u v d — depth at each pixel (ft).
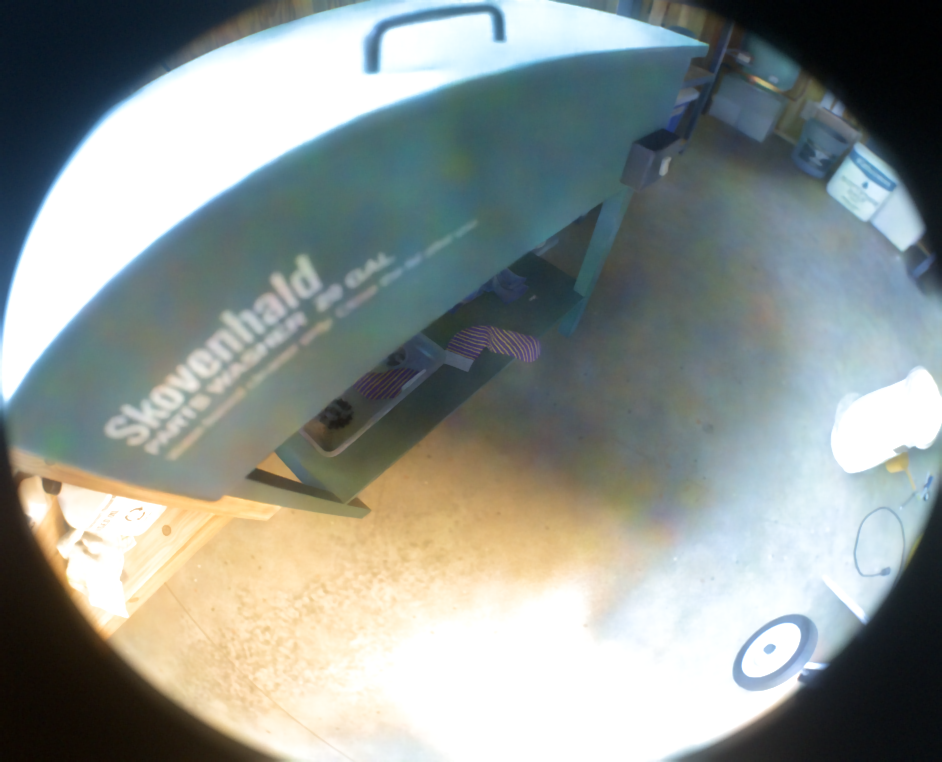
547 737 2.092
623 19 1.070
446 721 2.183
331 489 2.363
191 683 2.101
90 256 0.413
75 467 0.545
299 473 2.399
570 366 3.507
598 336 3.638
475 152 0.855
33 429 0.408
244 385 0.871
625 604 2.639
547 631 2.563
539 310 2.918
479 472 3.117
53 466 0.925
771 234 4.420
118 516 1.724
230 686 2.163
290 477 3.065
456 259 1.189
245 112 0.573
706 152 5.259
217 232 0.540
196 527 2.108
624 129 1.259
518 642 2.526
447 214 0.983
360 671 2.376
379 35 0.531
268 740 1.916
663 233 4.261
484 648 2.504
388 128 0.587
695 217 4.434
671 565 2.762
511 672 2.406
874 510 2.777
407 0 1.213
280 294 0.766
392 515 2.962
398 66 0.636
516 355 2.742
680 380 3.458
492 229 1.203
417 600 2.675
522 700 2.283
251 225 0.585
